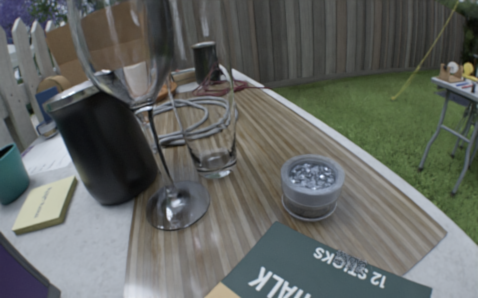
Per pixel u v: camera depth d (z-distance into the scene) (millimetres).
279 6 2263
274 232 105
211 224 151
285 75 2733
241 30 2288
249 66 2530
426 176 1031
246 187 183
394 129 1576
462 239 94
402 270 93
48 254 124
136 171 177
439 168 1082
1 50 301
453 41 3424
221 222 151
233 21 2224
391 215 131
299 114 305
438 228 108
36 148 334
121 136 163
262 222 147
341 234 127
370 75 3077
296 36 2507
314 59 2718
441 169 1069
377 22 2676
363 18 2603
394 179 165
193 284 110
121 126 163
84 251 132
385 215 132
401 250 105
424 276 86
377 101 2138
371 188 159
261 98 384
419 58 3306
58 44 424
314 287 76
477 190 810
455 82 774
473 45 3439
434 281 80
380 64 3075
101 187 162
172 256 128
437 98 2148
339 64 2861
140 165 181
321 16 2449
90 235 146
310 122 278
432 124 1558
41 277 77
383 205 141
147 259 126
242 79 545
